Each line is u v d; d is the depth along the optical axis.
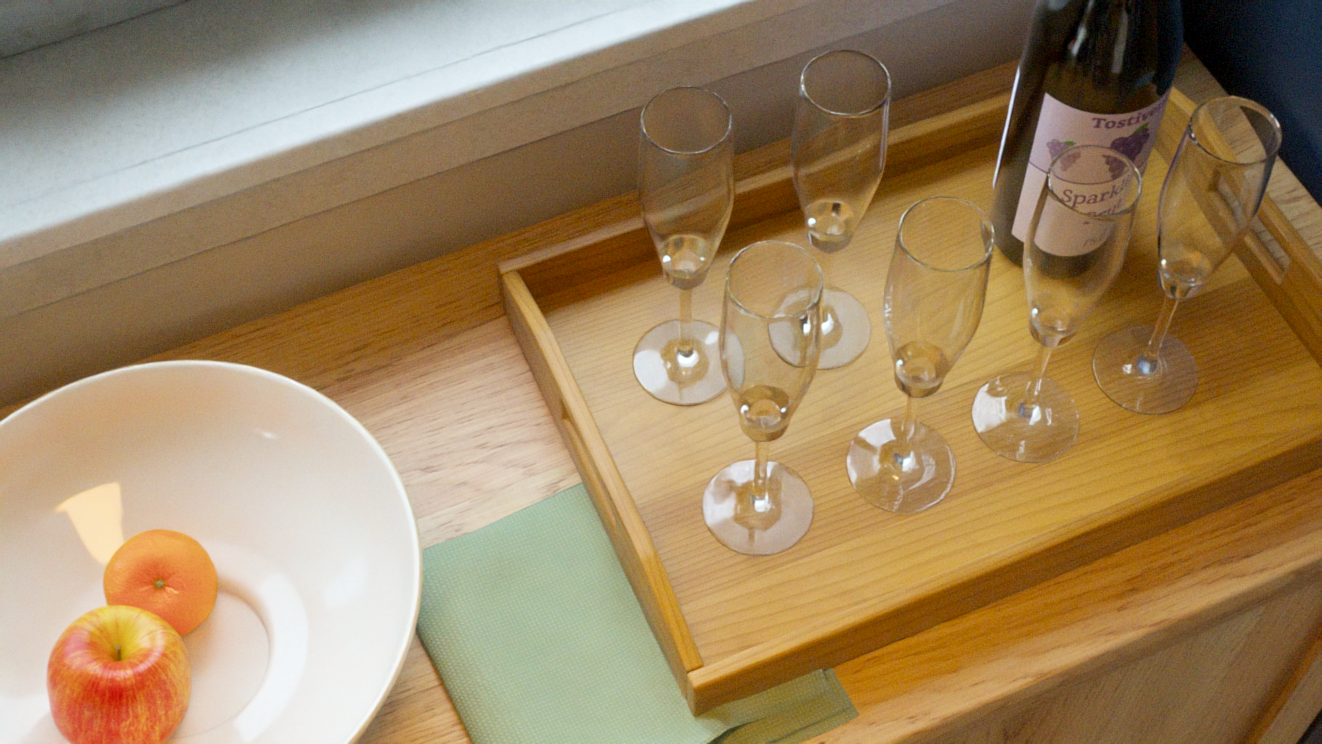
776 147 1.212
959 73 1.277
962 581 0.975
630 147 1.192
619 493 0.988
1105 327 1.113
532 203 1.196
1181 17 0.984
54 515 1.010
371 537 0.988
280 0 1.087
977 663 0.998
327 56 1.060
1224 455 1.060
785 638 0.957
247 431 1.023
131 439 1.023
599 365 1.100
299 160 1.031
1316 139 1.184
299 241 1.131
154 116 1.036
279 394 1.002
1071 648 1.002
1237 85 1.250
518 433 1.088
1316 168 1.195
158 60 1.061
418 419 1.095
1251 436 1.067
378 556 0.982
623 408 1.083
